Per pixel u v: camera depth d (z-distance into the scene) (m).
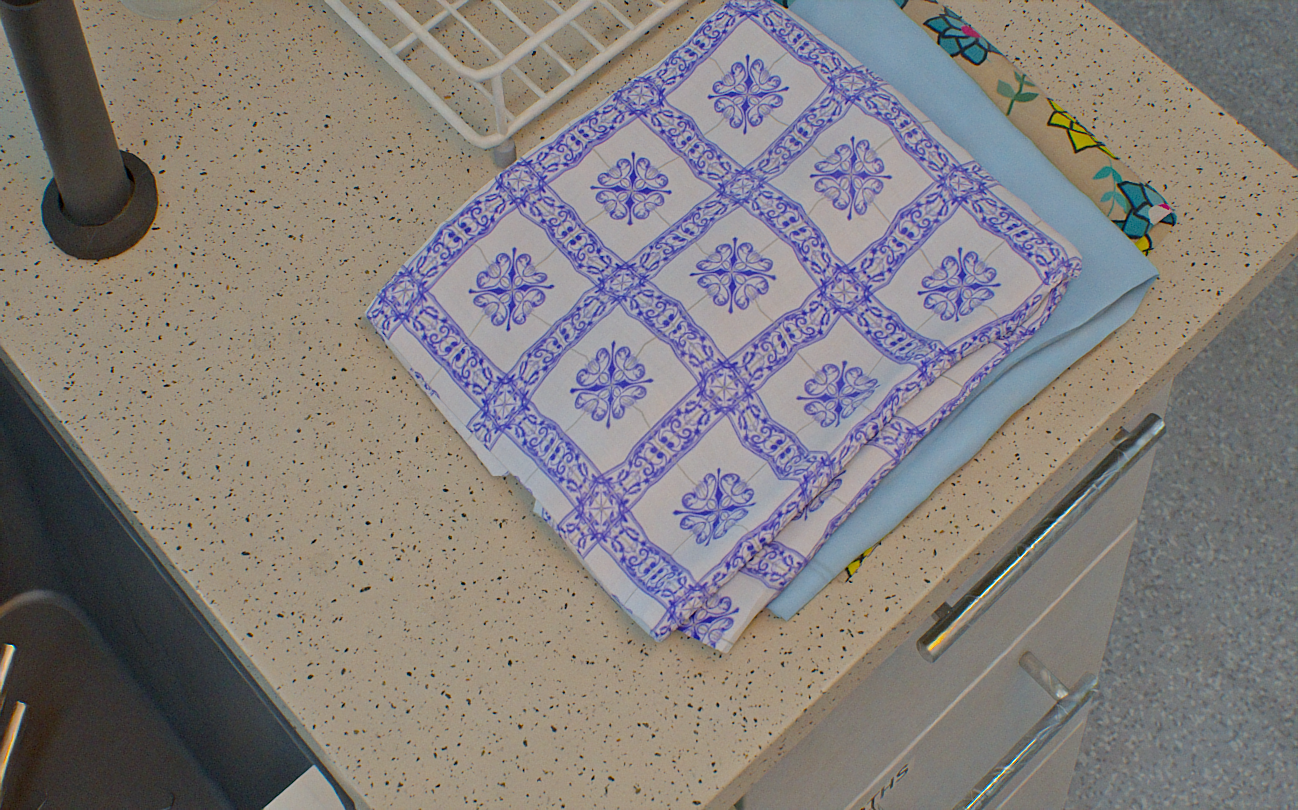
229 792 1.183
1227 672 1.946
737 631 0.938
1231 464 2.058
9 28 0.971
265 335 1.048
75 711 1.224
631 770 0.926
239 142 1.111
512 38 1.141
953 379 0.981
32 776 1.204
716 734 0.934
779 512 0.950
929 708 1.210
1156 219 1.047
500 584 0.974
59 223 1.072
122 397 1.032
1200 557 2.008
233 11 1.158
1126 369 1.023
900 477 0.976
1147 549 2.014
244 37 1.148
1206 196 1.074
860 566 0.973
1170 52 2.325
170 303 1.060
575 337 1.009
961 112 1.064
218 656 1.004
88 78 1.010
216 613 0.971
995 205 1.025
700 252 1.021
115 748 1.212
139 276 1.069
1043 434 1.006
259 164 1.103
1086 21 1.136
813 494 0.956
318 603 0.972
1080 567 1.266
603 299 1.018
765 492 0.961
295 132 1.113
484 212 1.047
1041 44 1.128
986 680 1.259
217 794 1.195
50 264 1.075
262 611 0.971
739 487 0.970
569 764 0.929
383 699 0.947
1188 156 1.088
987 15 1.140
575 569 0.977
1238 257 1.054
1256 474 2.051
